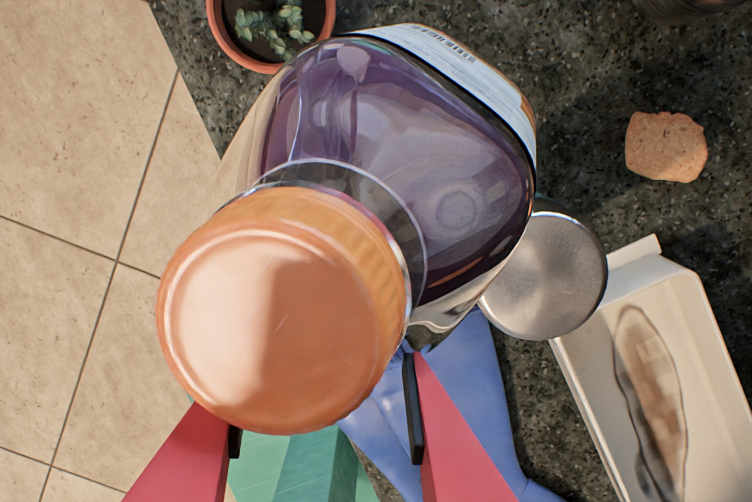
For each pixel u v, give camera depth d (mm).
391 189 163
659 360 663
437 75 206
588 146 619
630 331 656
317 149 165
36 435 1687
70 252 1575
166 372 1640
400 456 686
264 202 135
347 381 137
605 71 604
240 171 180
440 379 653
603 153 620
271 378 139
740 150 617
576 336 659
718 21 592
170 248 1568
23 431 1686
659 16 562
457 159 179
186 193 1537
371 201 164
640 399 672
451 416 165
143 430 1677
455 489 146
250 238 130
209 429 156
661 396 670
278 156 168
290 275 131
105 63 1474
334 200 142
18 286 1598
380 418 674
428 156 175
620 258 638
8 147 1522
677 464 688
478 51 602
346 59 185
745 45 596
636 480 693
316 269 130
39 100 1496
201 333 138
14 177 1537
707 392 668
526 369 671
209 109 626
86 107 1497
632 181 626
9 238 1571
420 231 165
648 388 669
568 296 411
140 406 1662
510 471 674
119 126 1505
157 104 1492
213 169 1523
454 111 189
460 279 183
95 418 1673
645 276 590
